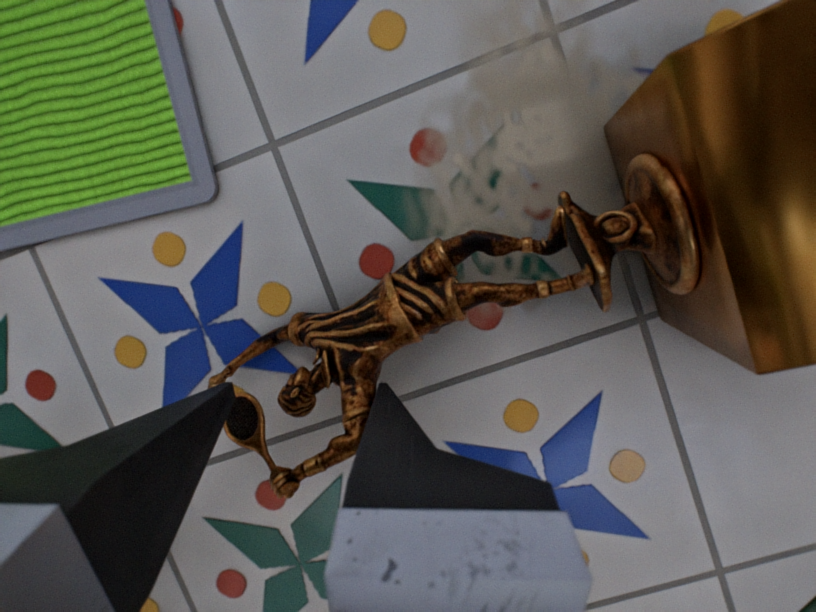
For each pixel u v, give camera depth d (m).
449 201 0.140
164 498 0.096
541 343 0.145
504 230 0.140
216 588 0.165
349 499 0.072
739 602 0.152
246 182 0.144
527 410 0.148
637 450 0.147
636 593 0.154
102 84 0.141
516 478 0.076
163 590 0.166
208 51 0.140
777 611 0.151
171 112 0.140
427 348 0.148
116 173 0.144
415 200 0.141
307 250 0.146
